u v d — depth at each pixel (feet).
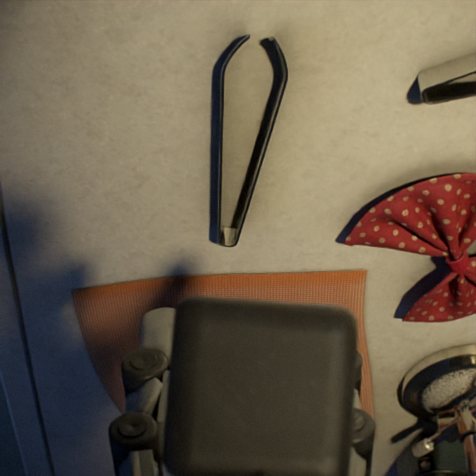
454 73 1.140
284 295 1.511
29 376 1.715
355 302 1.522
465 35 1.130
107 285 1.503
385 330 1.586
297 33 1.136
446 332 1.589
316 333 0.377
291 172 1.313
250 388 0.372
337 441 0.368
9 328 1.603
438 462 1.807
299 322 0.378
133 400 0.808
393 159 1.290
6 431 7.426
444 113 1.225
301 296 1.512
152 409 0.791
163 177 1.325
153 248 1.438
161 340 0.856
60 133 1.265
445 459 1.817
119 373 1.689
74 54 1.165
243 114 1.235
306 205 1.362
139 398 0.799
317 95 1.209
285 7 1.108
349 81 1.190
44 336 1.617
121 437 0.749
